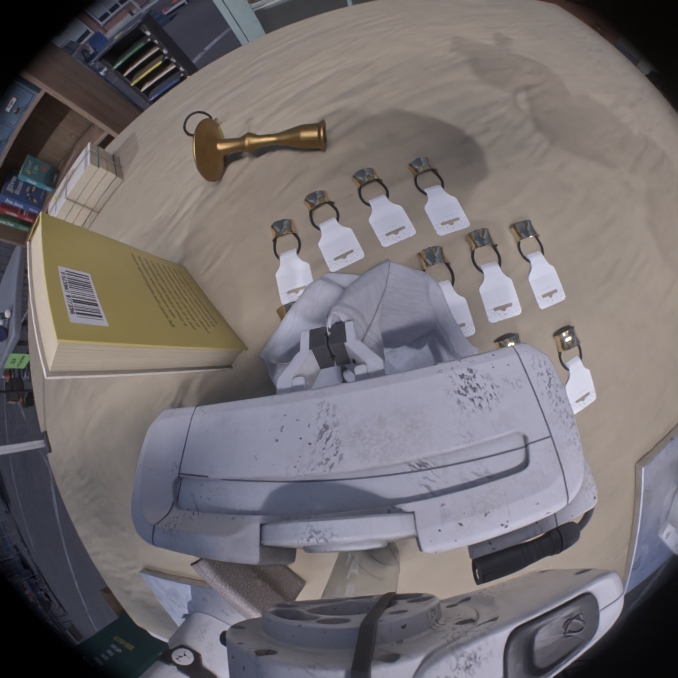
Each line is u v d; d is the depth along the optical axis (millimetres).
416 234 273
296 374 139
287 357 257
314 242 296
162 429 119
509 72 252
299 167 308
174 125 379
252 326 305
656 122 173
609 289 220
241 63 362
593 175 225
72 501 406
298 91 321
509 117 253
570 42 215
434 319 262
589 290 227
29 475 1980
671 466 155
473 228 261
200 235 332
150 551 333
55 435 421
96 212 400
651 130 181
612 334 217
